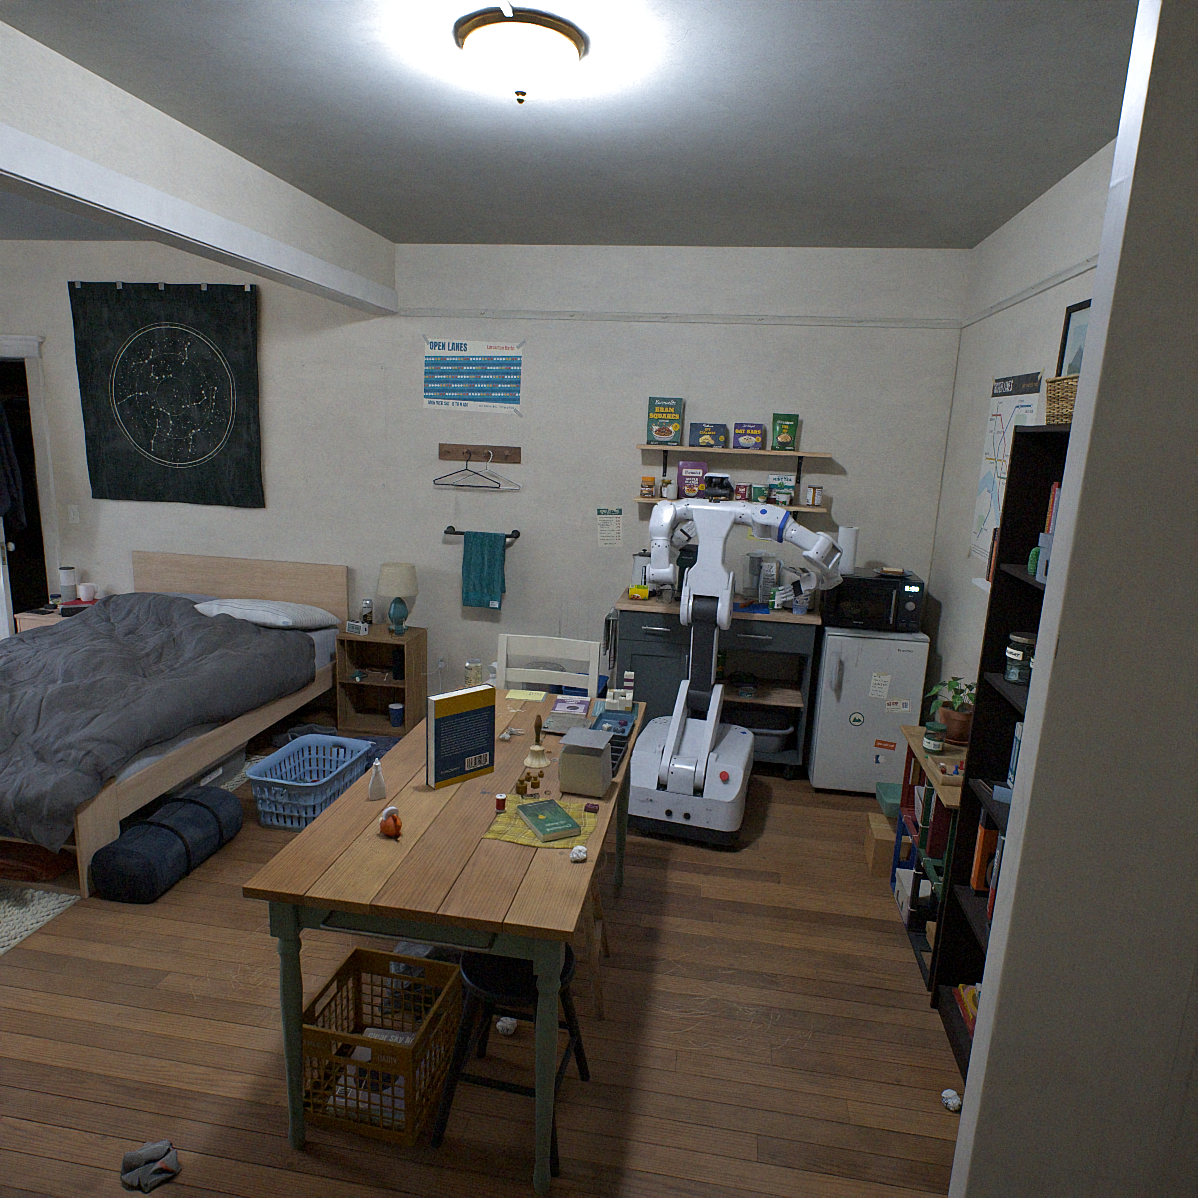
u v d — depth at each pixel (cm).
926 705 424.1
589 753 230.1
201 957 269.2
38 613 485.5
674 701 421.7
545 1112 185.9
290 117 264.8
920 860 292.1
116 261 475.0
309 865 189.7
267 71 230.1
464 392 457.2
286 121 268.6
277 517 491.0
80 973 259.1
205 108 260.2
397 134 276.3
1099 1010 53.3
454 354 453.8
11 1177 189.8
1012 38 193.4
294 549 493.4
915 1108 220.5
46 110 221.7
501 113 253.7
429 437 466.0
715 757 351.2
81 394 491.4
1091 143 257.5
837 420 428.7
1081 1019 53.6
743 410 435.4
